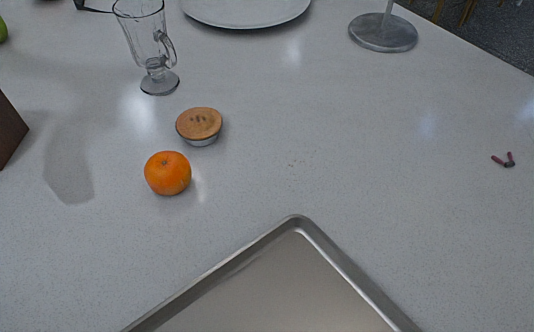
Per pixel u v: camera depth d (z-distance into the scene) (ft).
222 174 1.713
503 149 1.845
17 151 1.783
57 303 1.319
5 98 1.706
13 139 1.769
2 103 1.689
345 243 1.495
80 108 1.989
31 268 1.402
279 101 2.050
